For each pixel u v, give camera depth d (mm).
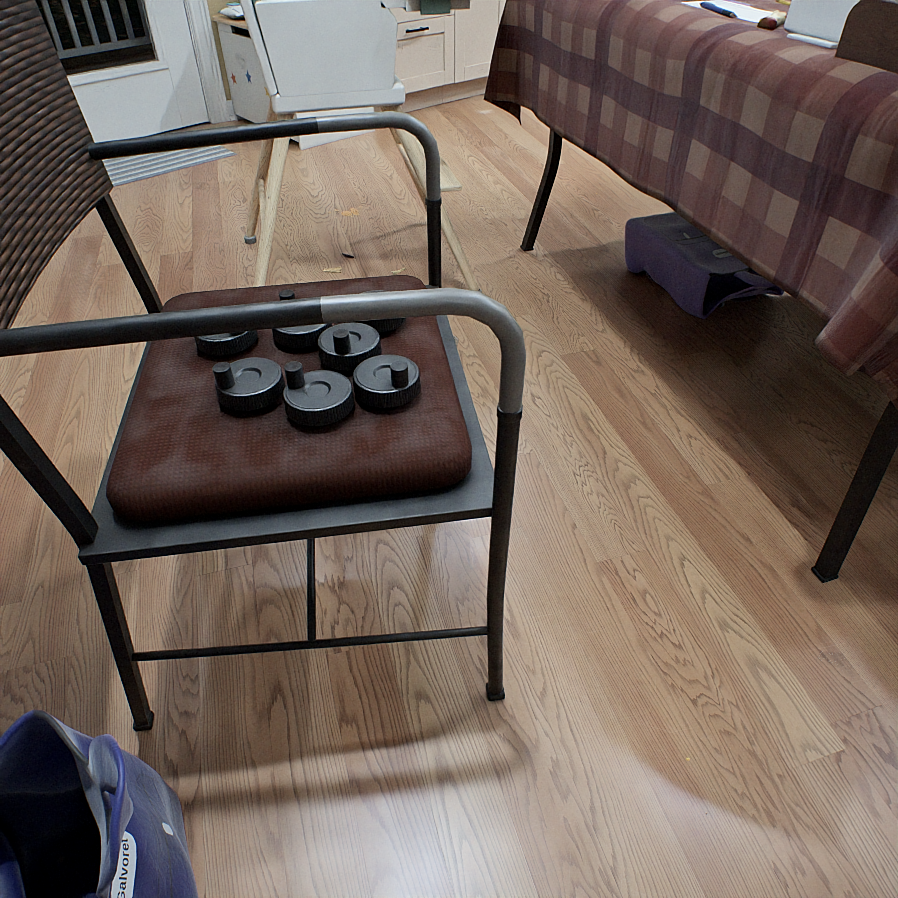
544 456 1392
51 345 508
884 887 799
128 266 946
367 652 1053
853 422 1471
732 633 1074
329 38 1454
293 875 818
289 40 1438
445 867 825
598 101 1343
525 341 1717
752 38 965
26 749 650
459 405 800
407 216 2309
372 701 992
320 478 700
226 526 699
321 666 1035
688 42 1048
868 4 799
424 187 1708
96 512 714
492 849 841
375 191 2483
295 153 2812
